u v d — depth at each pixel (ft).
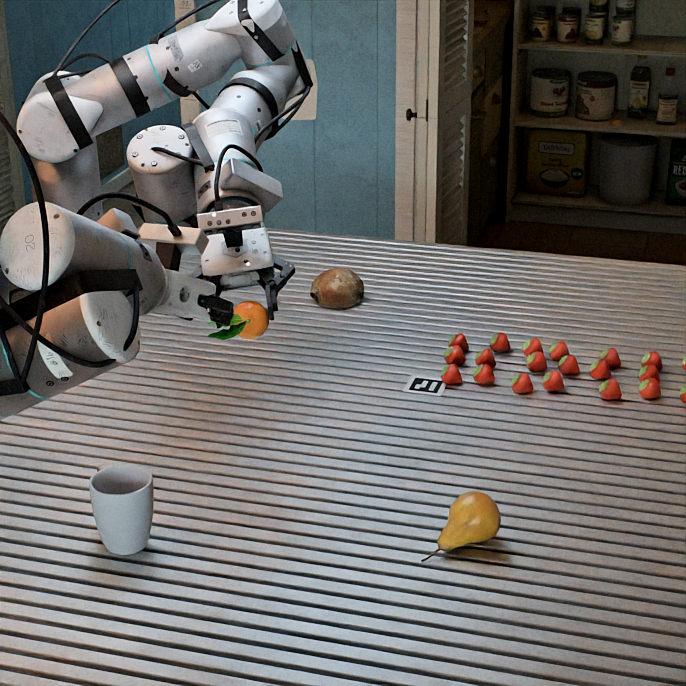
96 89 7.568
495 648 5.347
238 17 7.380
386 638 5.413
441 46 11.556
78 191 7.983
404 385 7.497
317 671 5.246
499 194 19.163
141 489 5.842
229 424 7.129
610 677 5.176
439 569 5.883
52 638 5.440
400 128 12.597
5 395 4.848
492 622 5.503
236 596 5.687
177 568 5.901
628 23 17.566
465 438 6.931
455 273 9.030
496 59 17.096
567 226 18.740
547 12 17.991
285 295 8.714
